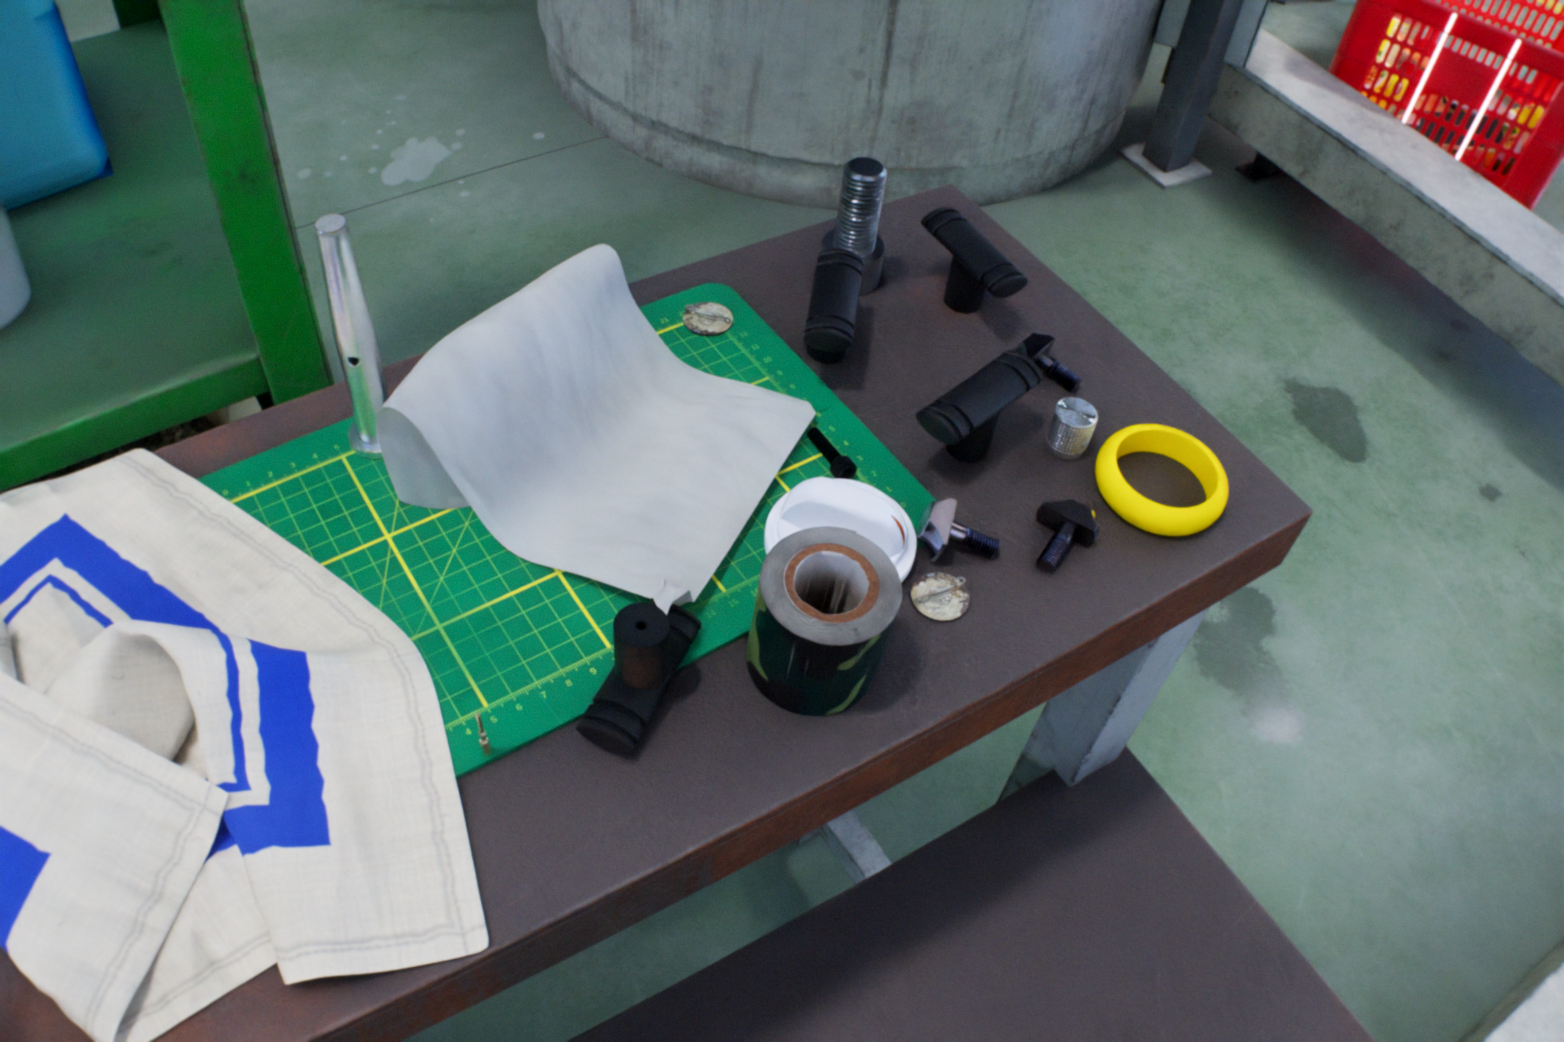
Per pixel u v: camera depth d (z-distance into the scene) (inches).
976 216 24.90
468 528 18.59
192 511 18.35
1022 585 18.76
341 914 14.32
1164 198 75.89
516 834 15.55
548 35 75.86
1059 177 75.41
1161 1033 23.55
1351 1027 23.73
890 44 62.73
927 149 68.33
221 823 15.21
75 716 14.74
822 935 24.57
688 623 17.26
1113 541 19.46
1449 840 47.56
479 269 66.39
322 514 18.56
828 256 21.39
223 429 19.70
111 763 14.73
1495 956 44.26
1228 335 67.43
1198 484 20.42
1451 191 66.89
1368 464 61.61
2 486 25.86
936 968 24.25
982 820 26.49
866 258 22.41
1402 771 49.63
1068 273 69.82
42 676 16.19
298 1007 13.82
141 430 27.11
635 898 15.74
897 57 63.37
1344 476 60.88
